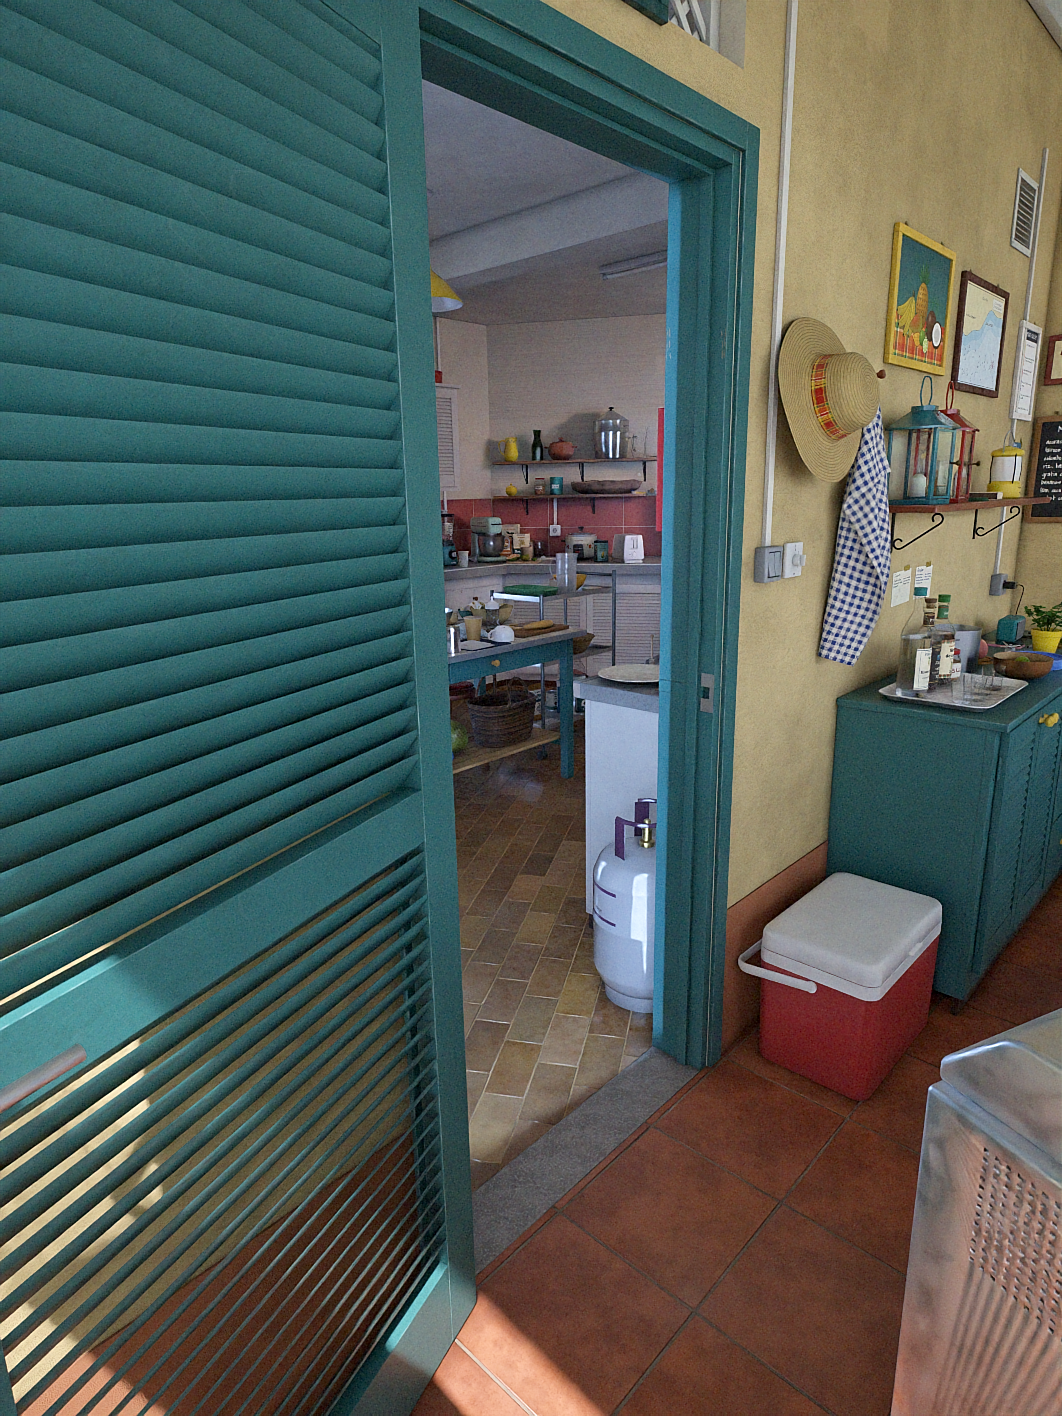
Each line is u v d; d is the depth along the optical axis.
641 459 6.262
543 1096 2.093
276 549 0.928
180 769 0.830
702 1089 2.106
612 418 6.198
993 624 3.473
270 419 0.908
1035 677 2.555
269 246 0.887
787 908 2.402
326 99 0.924
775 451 1.953
